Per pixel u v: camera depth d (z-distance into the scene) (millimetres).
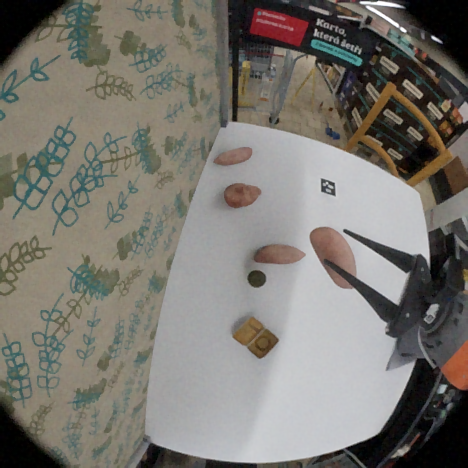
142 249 324
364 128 1076
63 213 126
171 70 211
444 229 701
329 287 486
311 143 655
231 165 612
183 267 510
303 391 384
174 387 395
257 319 466
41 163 81
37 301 91
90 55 63
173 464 566
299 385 393
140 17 69
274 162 617
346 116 1591
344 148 1461
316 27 307
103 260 210
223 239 534
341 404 344
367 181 605
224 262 514
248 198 493
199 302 481
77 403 98
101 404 155
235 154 565
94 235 184
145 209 305
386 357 386
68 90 71
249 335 449
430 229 876
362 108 1195
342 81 1588
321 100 1919
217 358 431
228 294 488
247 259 516
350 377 382
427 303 105
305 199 572
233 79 777
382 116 961
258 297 484
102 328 208
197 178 572
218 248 526
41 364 70
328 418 326
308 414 346
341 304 469
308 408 357
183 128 358
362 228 542
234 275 503
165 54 170
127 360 282
